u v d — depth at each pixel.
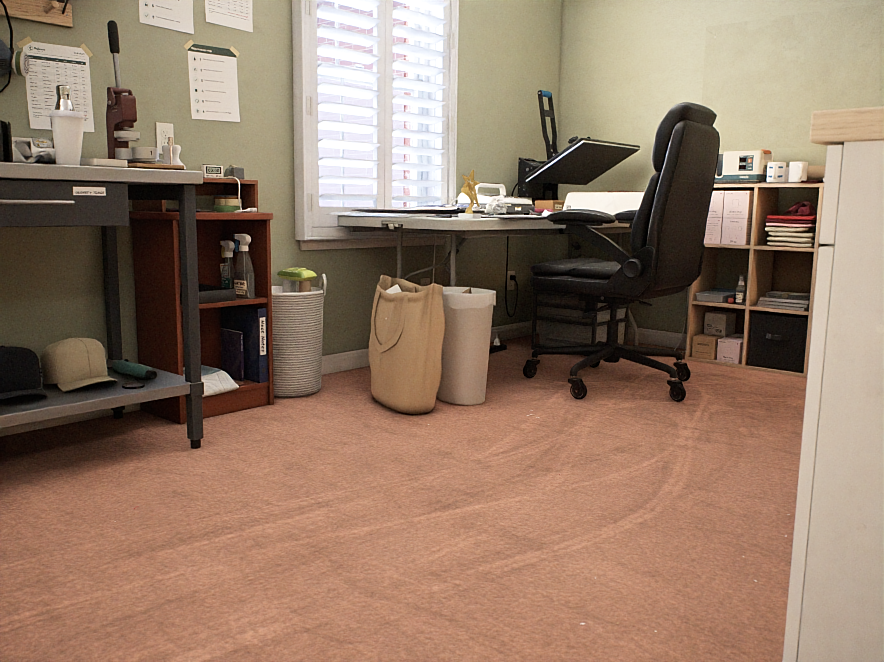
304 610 1.563
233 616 1.536
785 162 3.852
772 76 4.067
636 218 3.206
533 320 4.402
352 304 3.816
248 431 2.774
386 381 3.068
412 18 3.859
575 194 4.090
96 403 2.302
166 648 1.423
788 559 1.823
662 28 4.425
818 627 1.042
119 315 2.864
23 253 2.674
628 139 4.632
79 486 2.219
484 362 3.173
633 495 2.213
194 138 3.097
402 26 3.750
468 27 4.211
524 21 4.563
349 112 3.647
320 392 3.360
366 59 3.659
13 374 2.258
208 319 3.202
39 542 1.854
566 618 1.547
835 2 3.839
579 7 4.750
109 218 2.259
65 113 2.150
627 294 3.204
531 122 4.723
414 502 2.137
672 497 2.202
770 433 2.846
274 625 1.506
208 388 2.896
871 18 3.746
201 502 2.114
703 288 4.232
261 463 2.437
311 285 3.315
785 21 3.998
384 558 1.797
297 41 3.362
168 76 2.988
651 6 4.453
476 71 4.299
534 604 1.600
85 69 2.757
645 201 3.172
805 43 3.947
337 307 3.747
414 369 2.962
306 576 1.705
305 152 3.421
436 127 4.153
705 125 3.234
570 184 4.921
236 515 2.030
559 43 4.844
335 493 2.195
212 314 3.213
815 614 1.043
